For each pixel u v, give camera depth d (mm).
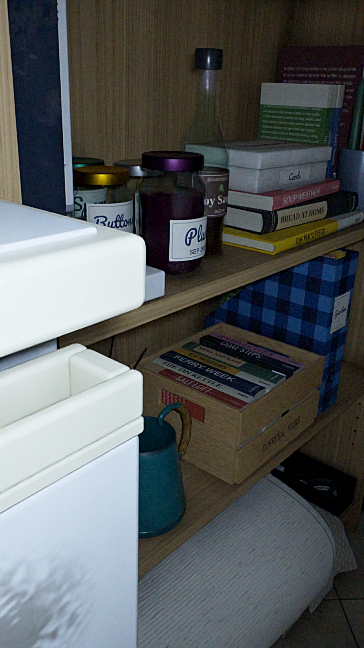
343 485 1237
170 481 686
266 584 742
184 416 762
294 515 839
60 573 216
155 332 993
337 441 1228
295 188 784
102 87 765
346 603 1090
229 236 737
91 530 223
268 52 1014
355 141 885
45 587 211
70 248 180
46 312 174
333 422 1222
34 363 224
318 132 911
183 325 1049
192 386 807
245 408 749
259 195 726
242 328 1010
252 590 729
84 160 725
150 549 674
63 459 201
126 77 790
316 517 857
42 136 402
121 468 227
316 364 883
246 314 995
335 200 827
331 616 1062
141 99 822
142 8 778
